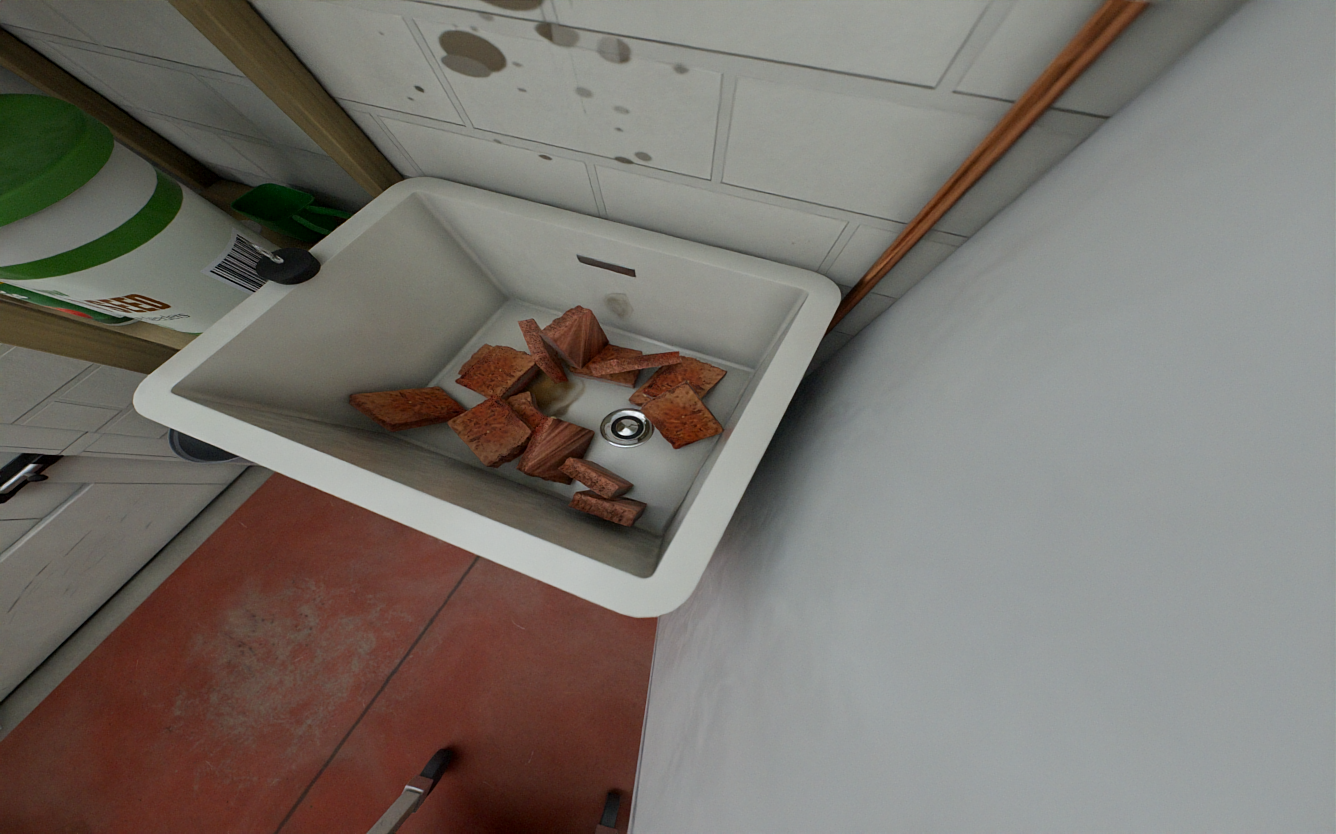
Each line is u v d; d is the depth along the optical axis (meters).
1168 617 0.054
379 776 0.633
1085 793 0.052
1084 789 0.053
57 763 0.646
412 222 0.346
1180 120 0.105
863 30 0.151
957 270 0.198
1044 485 0.084
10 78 0.391
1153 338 0.078
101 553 0.689
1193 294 0.076
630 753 0.641
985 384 0.123
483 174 0.321
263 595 0.747
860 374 0.259
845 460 0.200
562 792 0.622
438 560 0.769
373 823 0.610
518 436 0.376
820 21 0.153
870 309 0.320
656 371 0.454
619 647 0.703
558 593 0.741
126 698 0.682
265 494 0.828
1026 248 0.145
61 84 0.389
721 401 0.458
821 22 0.153
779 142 0.207
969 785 0.066
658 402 0.382
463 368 0.460
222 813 0.618
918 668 0.088
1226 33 0.107
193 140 0.444
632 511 0.315
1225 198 0.080
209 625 0.727
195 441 0.644
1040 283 0.125
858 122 0.184
